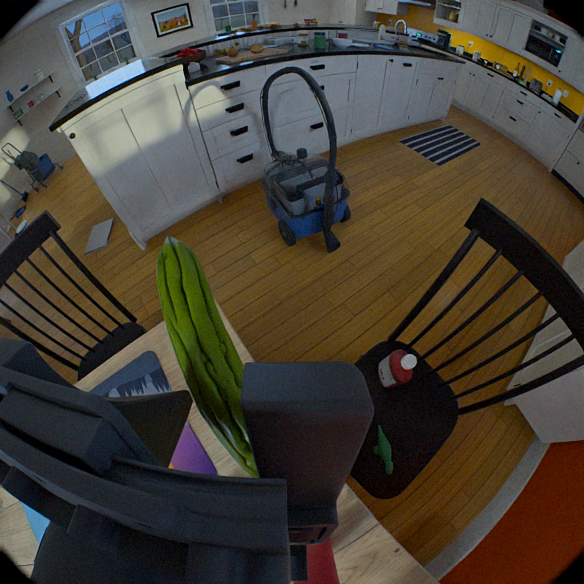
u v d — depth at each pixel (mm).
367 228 1519
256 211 1632
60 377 50
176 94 918
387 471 484
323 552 209
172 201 1398
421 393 641
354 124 1758
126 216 1252
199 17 2200
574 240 1468
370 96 1594
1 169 1850
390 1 2173
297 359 1160
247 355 413
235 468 325
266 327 1243
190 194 1457
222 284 1372
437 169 1851
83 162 853
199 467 323
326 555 202
